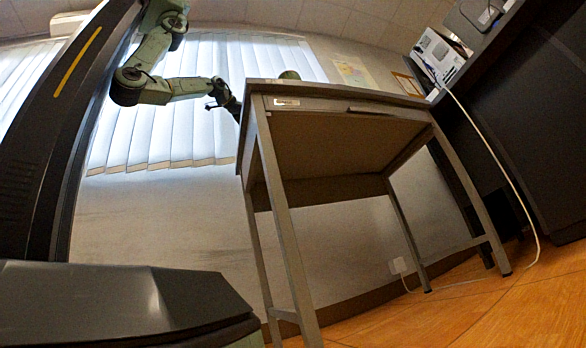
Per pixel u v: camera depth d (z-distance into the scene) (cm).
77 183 38.1
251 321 25.8
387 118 72.0
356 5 213.9
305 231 111.5
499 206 97.6
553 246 52.9
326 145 79.1
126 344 12.3
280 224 42.5
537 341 19.1
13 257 15.7
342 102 67.7
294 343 72.6
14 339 7.2
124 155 95.6
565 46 39.8
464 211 85.9
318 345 32.8
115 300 14.3
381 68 235.7
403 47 278.2
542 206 54.0
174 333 15.5
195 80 69.8
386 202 135.2
